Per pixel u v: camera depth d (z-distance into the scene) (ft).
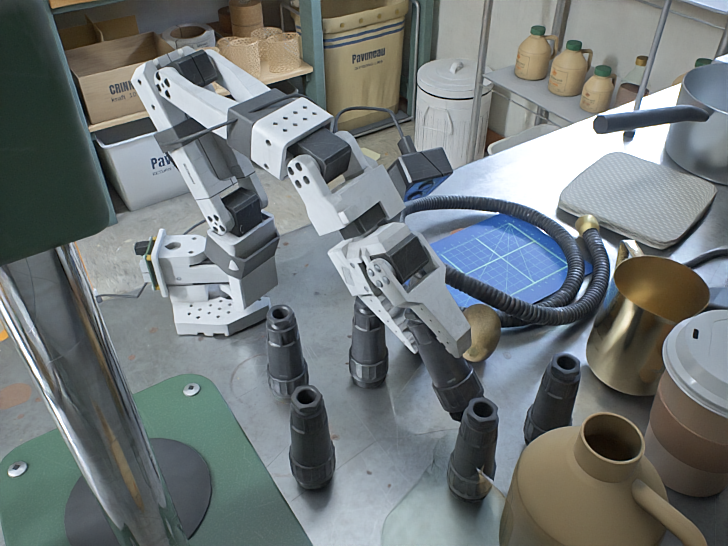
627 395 1.818
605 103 5.536
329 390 1.846
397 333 1.600
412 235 1.454
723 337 1.410
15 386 1.872
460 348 1.465
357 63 8.015
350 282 1.560
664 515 1.166
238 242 1.771
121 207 7.506
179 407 1.742
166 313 2.094
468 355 1.859
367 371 1.771
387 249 1.417
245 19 7.882
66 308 0.679
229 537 1.464
